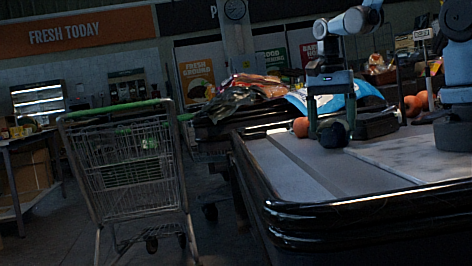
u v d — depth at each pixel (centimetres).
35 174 551.4
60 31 1083.6
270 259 64.6
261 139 155.6
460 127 75.6
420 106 135.1
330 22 101.7
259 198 59.1
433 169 67.9
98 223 253.4
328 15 1162.3
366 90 246.2
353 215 49.2
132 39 1106.6
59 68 1094.2
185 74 840.2
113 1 1103.1
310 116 108.3
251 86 268.9
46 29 1079.6
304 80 867.3
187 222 254.3
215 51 843.8
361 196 50.4
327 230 50.0
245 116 252.9
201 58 841.7
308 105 108.2
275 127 156.9
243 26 793.0
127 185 247.8
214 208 383.2
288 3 1145.1
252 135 157.2
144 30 1108.4
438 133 80.2
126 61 1111.5
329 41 103.8
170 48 1121.7
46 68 1090.7
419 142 91.1
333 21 101.0
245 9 783.1
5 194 549.1
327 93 105.2
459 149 76.4
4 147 417.3
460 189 49.5
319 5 1154.7
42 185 553.4
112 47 1105.3
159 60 1120.6
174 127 234.0
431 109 133.1
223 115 250.4
